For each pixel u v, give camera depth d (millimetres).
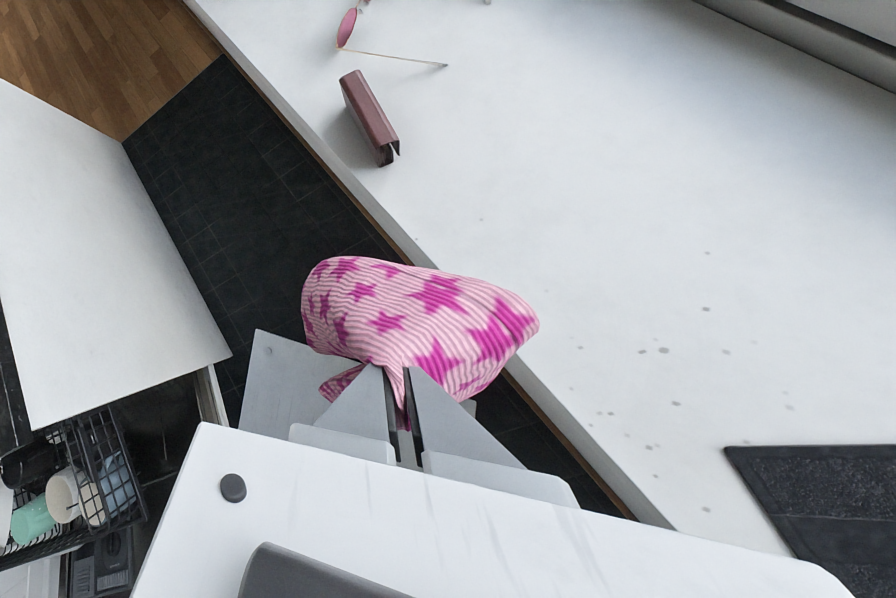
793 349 310
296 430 111
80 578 953
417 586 65
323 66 582
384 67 532
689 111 368
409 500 77
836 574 280
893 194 300
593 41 416
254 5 677
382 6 551
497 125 448
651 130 379
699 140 360
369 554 71
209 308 1303
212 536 80
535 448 815
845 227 308
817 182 320
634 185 378
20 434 521
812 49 333
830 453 290
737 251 335
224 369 1230
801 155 327
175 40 1648
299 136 1210
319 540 75
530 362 393
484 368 135
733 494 312
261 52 649
